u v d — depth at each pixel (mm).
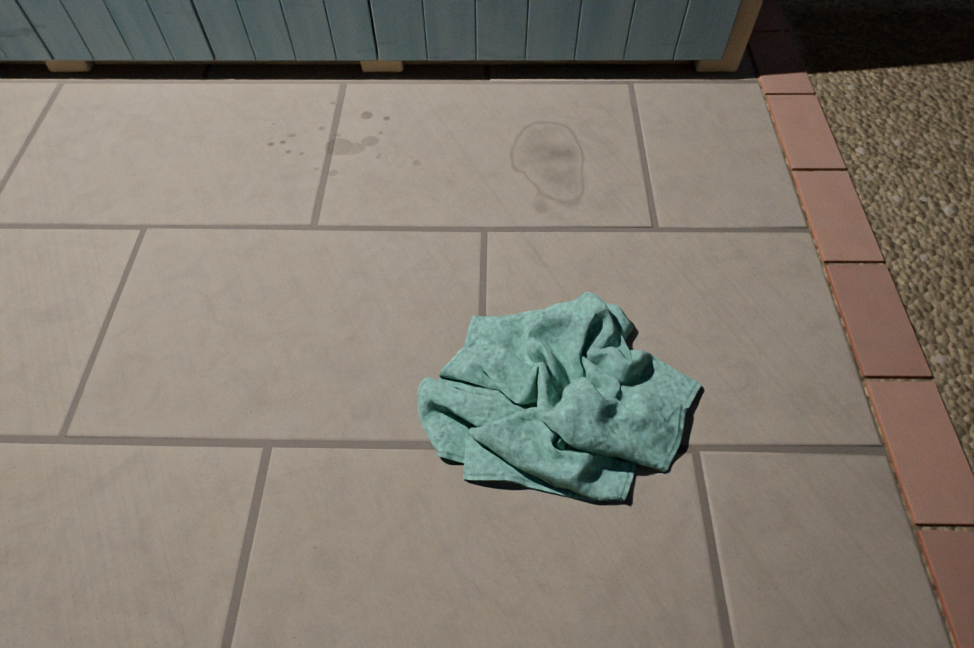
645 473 875
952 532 821
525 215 1134
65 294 1055
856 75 1335
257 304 1037
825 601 782
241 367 974
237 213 1146
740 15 1234
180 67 1381
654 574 803
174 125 1278
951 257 1071
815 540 822
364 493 866
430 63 1366
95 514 854
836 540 822
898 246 1086
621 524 838
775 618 773
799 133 1233
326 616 782
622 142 1234
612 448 847
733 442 897
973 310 1013
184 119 1287
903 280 1047
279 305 1036
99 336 1010
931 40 1396
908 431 898
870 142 1225
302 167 1208
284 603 791
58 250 1106
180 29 1256
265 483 875
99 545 832
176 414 932
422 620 778
